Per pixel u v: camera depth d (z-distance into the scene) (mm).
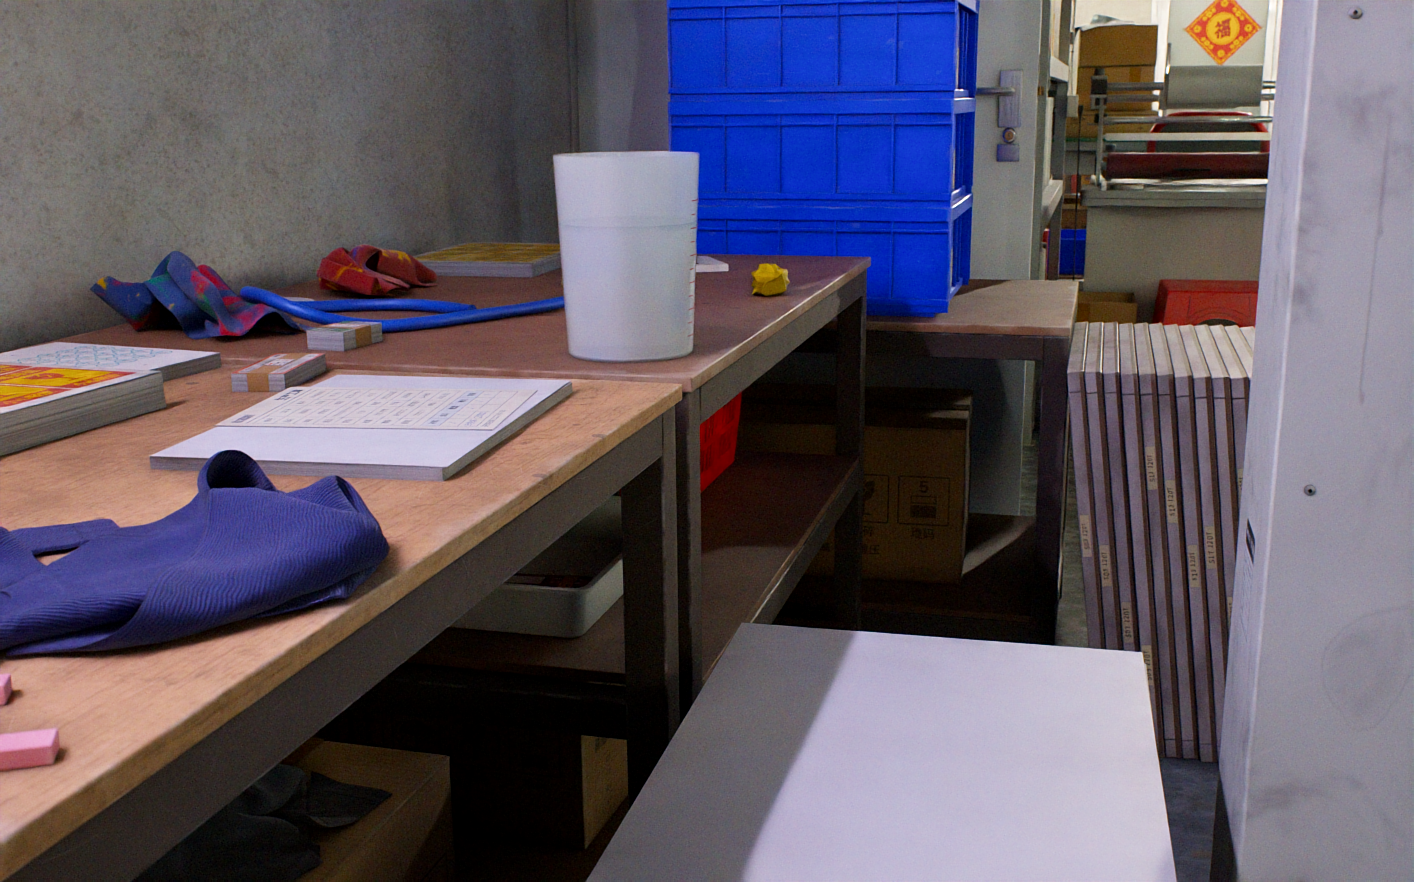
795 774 1079
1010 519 2920
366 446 997
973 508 3048
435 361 1380
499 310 1637
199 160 1804
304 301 1696
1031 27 2794
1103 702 1201
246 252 1914
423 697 1449
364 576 739
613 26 3012
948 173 2305
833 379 3064
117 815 553
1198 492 2111
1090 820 1006
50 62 1541
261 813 1137
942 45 2262
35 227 1533
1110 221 4435
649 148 3053
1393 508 999
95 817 540
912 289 2364
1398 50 933
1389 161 949
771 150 2372
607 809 1708
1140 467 2123
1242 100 4199
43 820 506
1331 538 1015
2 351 1497
